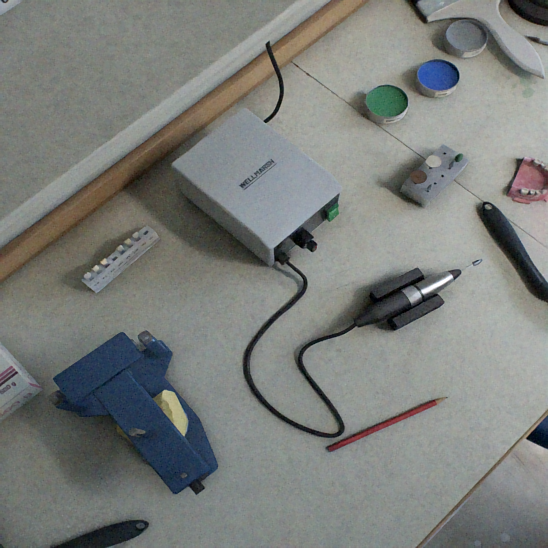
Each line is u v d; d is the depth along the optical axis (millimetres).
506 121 922
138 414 671
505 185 888
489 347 812
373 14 987
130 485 760
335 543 737
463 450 770
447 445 772
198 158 800
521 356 808
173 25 401
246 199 781
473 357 808
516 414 784
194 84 391
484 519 1479
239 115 820
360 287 840
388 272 847
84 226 873
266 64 911
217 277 846
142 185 893
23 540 741
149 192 889
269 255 797
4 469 767
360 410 787
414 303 799
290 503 751
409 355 809
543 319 823
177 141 895
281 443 774
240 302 834
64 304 836
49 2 407
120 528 731
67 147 372
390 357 808
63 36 398
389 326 822
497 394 792
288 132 919
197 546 737
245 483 759
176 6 405
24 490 759
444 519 744
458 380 798
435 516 746
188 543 738
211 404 791
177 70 389
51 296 839
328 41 972
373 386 796
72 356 812
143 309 832
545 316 825
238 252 858
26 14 404
